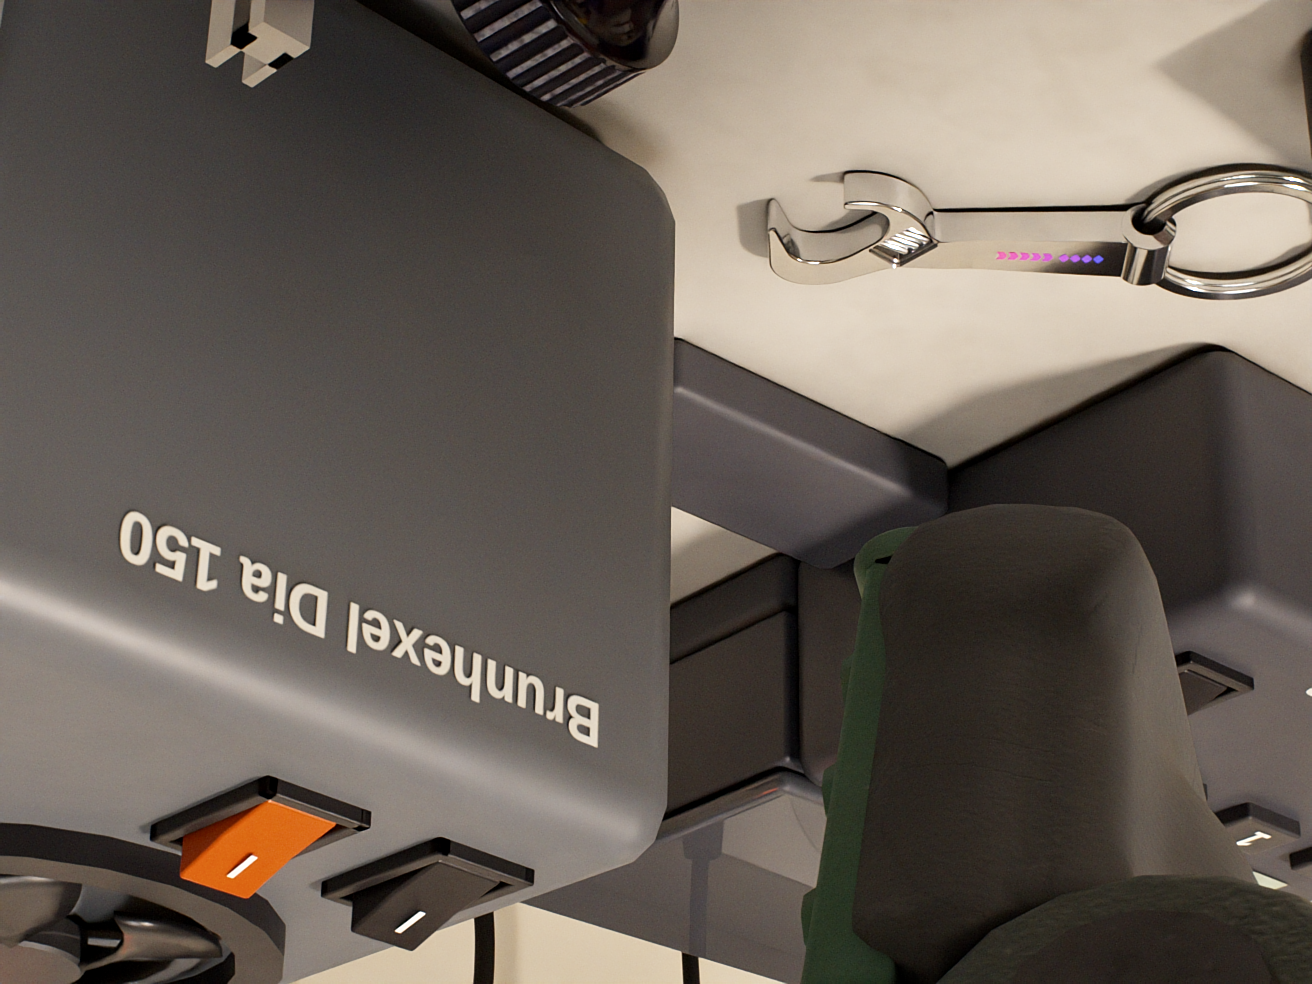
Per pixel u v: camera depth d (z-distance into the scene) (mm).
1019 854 104
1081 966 95
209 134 320
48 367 292
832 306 424
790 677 481
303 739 307
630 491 351
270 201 323
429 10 364
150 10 320
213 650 297
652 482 355
